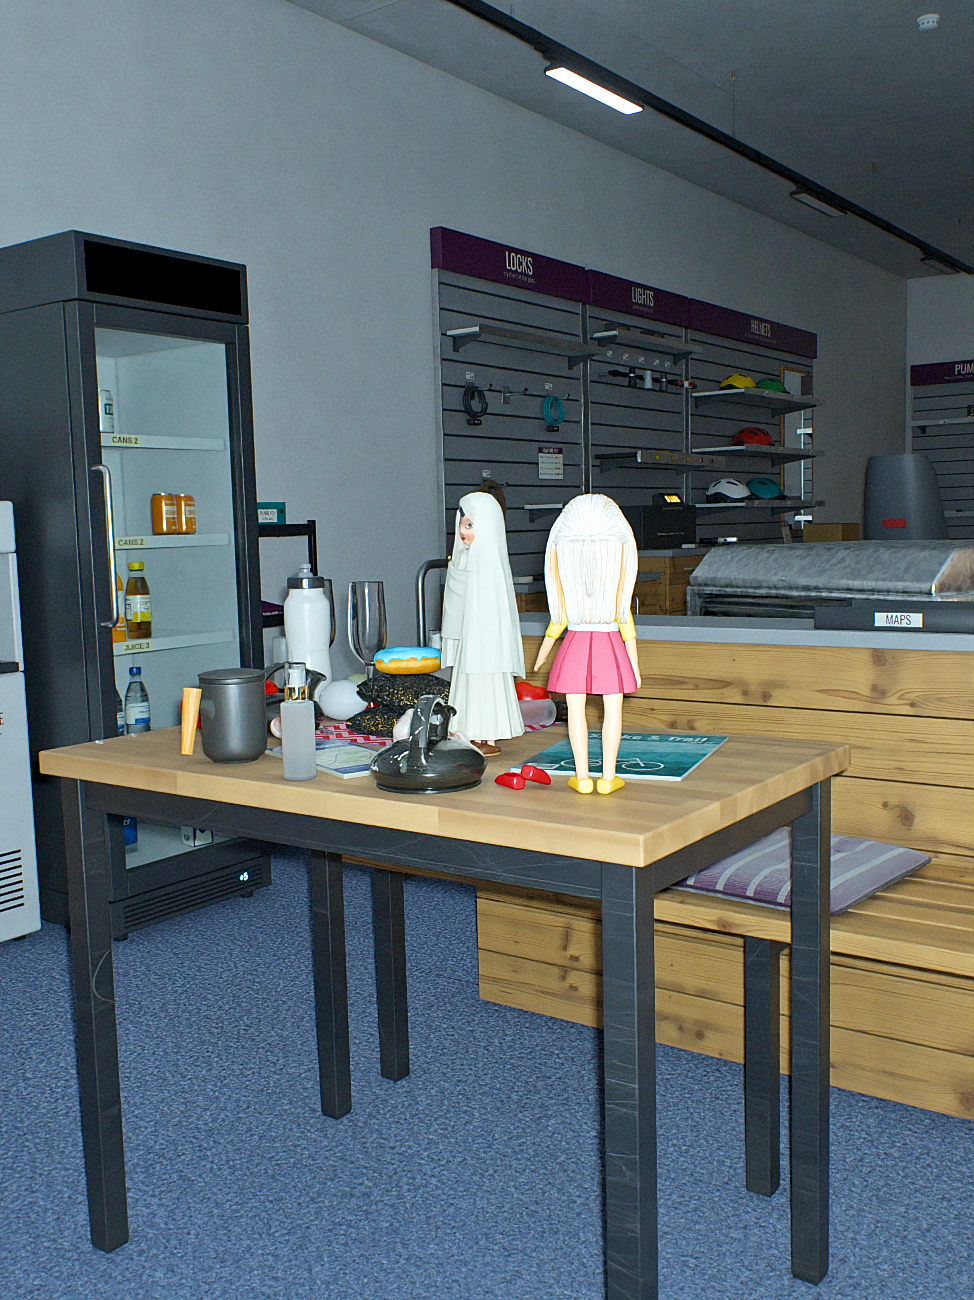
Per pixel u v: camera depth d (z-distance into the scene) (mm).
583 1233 1843
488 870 1348
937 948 1709
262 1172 2043
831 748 1620
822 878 1644
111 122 3765
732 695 2310
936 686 2091
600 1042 2517
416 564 5028
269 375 4333
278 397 4373
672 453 6142
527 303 5545
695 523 6349
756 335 7417
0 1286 1751
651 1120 1280
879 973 2204
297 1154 2098
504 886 2131
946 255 7531
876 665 2147
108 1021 1803
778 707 2265
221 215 4128
